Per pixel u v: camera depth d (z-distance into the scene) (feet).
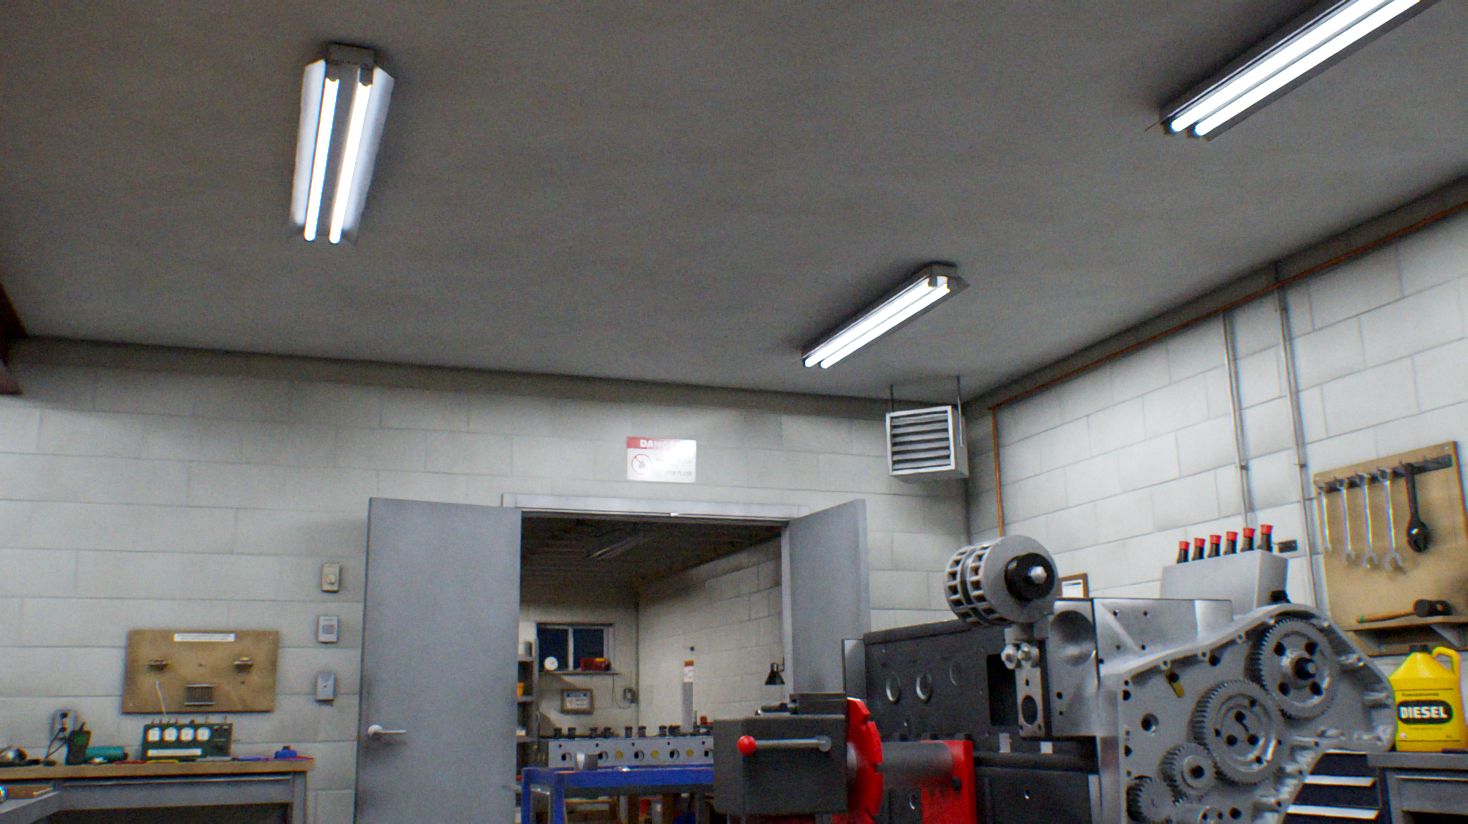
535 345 19.589
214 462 19.185
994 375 21.767
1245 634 6.705
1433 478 14.079
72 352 18.853
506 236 15.210
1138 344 18.876
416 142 12.728
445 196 14.034
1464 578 13.640
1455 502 13.802
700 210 14.540
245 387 19.566
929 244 15.706
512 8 10.382
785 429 22.469
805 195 14.177
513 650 19.764
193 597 18.668
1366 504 14.752
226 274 16.311
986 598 5.972
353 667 19.195
